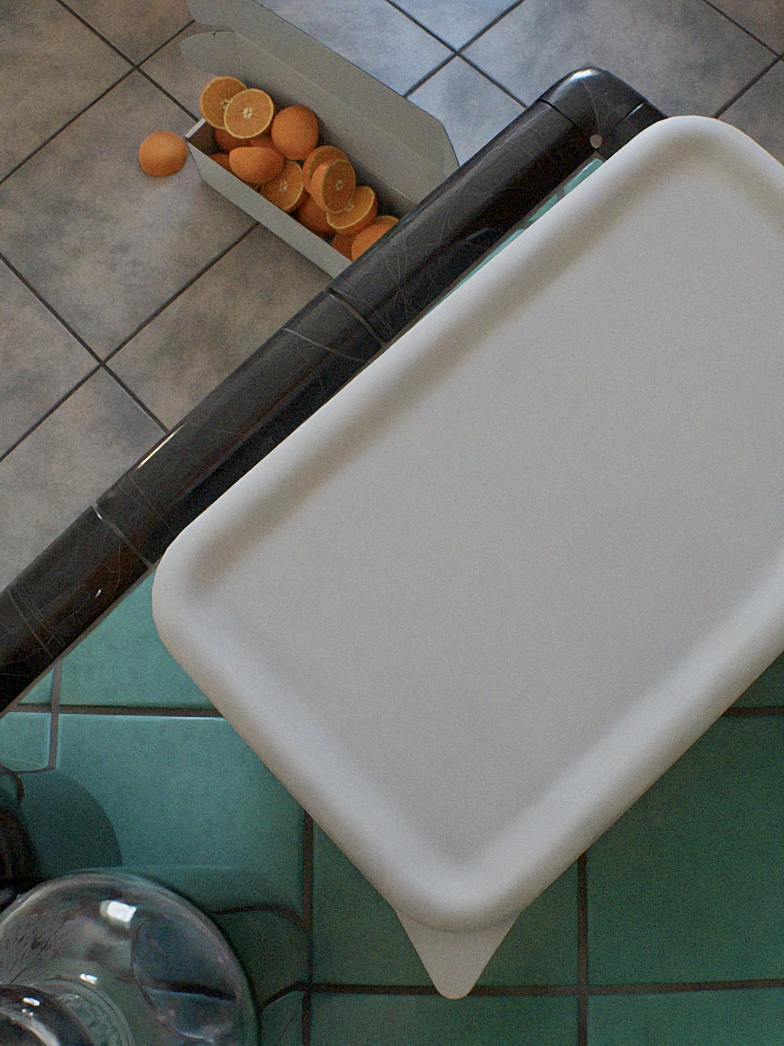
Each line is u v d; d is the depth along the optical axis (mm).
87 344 1513
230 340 1502
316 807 343
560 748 347
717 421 372
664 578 359
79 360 1506
